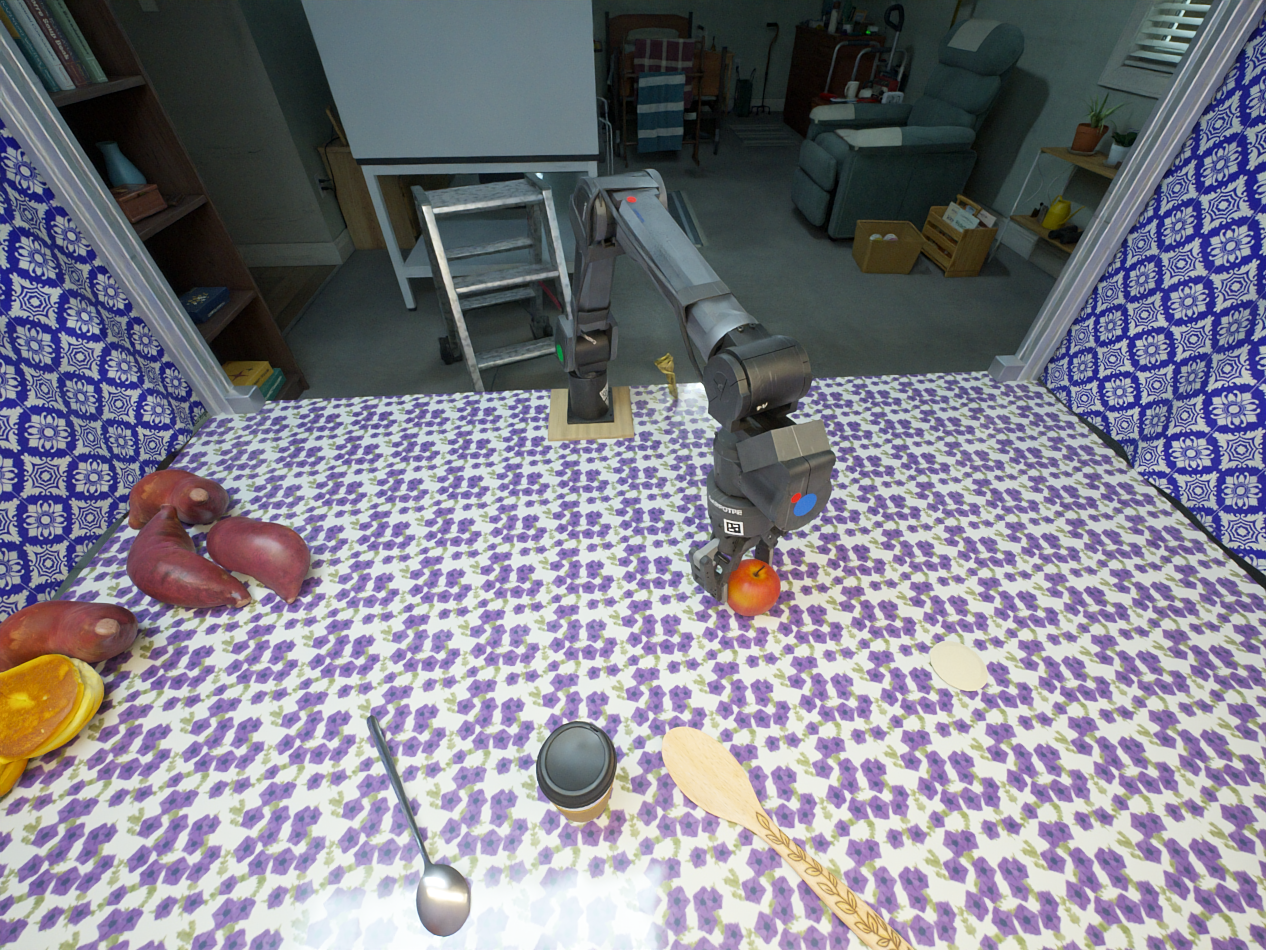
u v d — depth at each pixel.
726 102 6.319
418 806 0.496
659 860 0.467
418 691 0.574
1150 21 2.567
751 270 3.187
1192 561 0.705
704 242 3.503
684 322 0.474
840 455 0.855
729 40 6.194
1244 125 0.676
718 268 3.206
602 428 0.888
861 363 2.444
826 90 4.768
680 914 0.440
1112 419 0.885
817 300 2.904
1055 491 0.798
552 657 0.603
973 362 2.454
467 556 0.706
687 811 0.494
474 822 0.487
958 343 2.578
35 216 0.670
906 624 0.636
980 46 2.943
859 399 0.966
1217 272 0.722
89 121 1.581
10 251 0.631
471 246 2.027
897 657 0.605
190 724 0.549
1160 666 0.599
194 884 0.453
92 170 0.687
